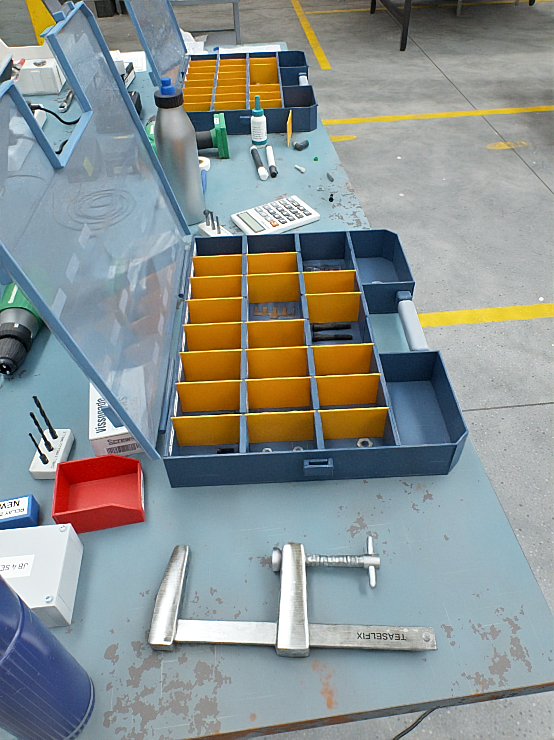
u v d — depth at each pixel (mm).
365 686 503
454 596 559
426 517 622
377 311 870
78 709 464
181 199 1037
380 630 521
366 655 522
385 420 674
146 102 1555
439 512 626
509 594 559
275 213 1077
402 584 569
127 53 1884
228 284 868
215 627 530
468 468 666
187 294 826
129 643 535
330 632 522
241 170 1242
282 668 516
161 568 588
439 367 722
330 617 547
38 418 740
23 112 496
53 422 735
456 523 616
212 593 567
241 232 1057
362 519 622
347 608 553
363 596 561
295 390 714
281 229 1044
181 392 708
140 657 526
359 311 834
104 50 733
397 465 642
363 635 518
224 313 836
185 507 639
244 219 1062
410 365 742
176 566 570
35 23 3664
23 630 368
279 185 1187
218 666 519
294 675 511
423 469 650
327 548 599
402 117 3588
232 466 631
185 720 488
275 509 634
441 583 568
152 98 1576
